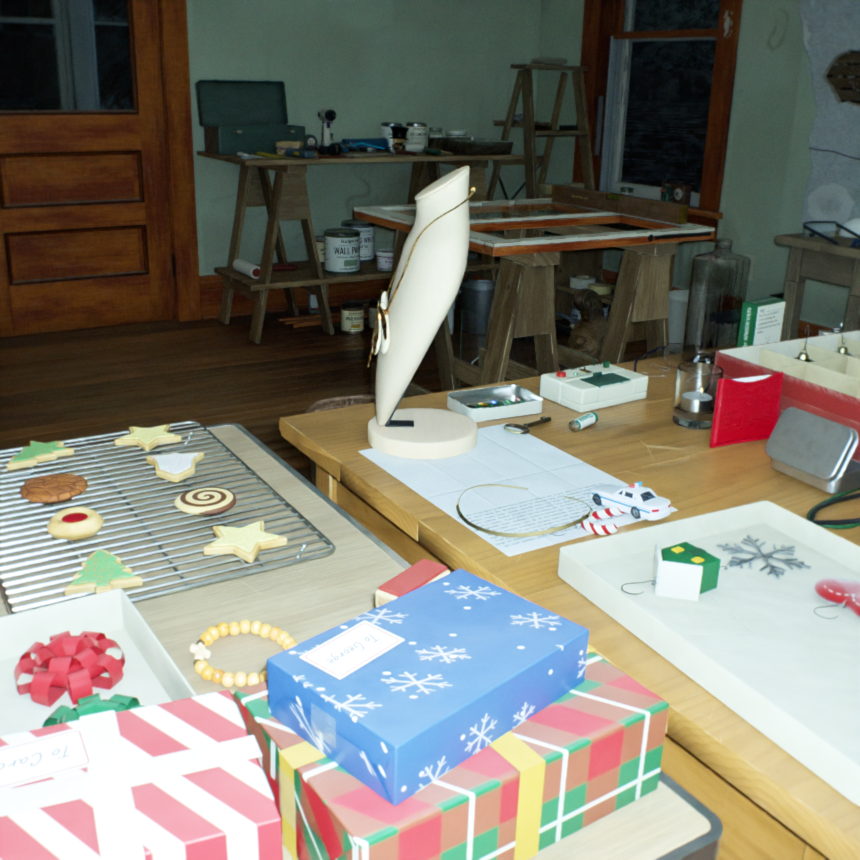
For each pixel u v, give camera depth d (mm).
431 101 5056
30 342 4271
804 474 1047
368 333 4552
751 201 4232
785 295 2934
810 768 606
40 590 758
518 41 5217
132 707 583
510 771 482
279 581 783
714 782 705
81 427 3256
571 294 4906
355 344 4358
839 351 1321
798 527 911
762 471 1086
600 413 1265
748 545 900
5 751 439
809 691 683
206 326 4609
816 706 666
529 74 4701
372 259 4824
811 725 646
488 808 476
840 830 557
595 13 4850
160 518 888
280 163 4052
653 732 539
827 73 3826
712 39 4460
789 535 923
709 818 536
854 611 776
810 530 899
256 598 756
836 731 640
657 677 702
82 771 429
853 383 1164
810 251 2842
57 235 4307
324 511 911
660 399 1328
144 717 468
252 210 4732
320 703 481
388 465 1077
